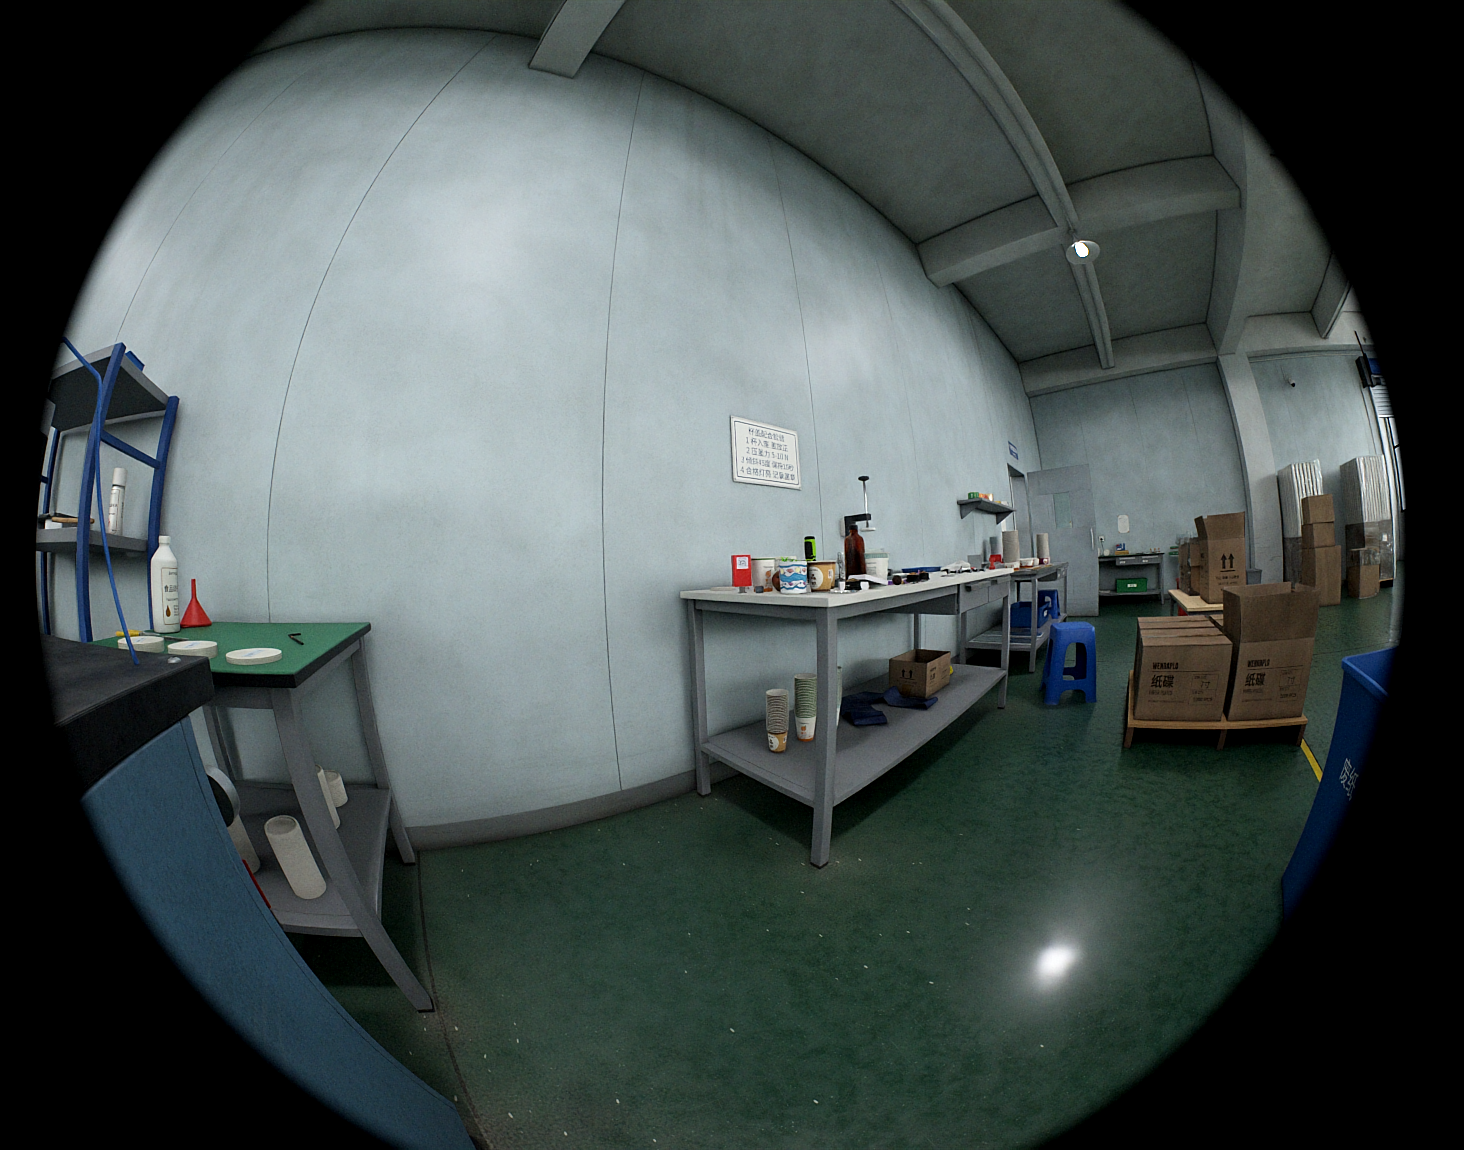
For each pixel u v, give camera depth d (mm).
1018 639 2860
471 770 1078
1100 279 3155
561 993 501
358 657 853
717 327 1782
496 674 1171
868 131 2144
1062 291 3706
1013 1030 245
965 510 3225
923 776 1465
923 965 532
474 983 460
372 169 794
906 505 2651
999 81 1013
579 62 1163
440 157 969
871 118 1991
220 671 278
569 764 1277
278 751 685
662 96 1664
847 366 2374
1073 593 4402
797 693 1488
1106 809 828
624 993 531
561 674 1299
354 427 930
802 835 1186
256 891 109
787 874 984
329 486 884
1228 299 1667
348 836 567
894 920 713
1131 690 1459
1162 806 669
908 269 3296
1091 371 4868
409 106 788
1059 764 1240
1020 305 4315
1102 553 5192
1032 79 995
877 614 2363
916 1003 424
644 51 1402
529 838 1128
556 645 1298
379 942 334
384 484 995
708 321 1753
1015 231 2629
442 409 1105
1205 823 449
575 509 1368
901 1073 247
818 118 2082
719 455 1740
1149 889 398
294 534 809
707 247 1783
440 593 1089
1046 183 1797
